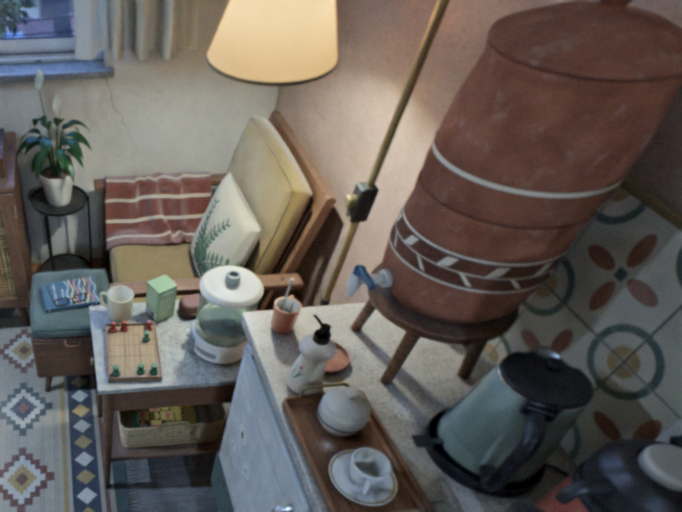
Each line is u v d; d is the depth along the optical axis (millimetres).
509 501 1000
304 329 1291
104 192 2326
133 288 1848
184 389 1624
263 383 1268
